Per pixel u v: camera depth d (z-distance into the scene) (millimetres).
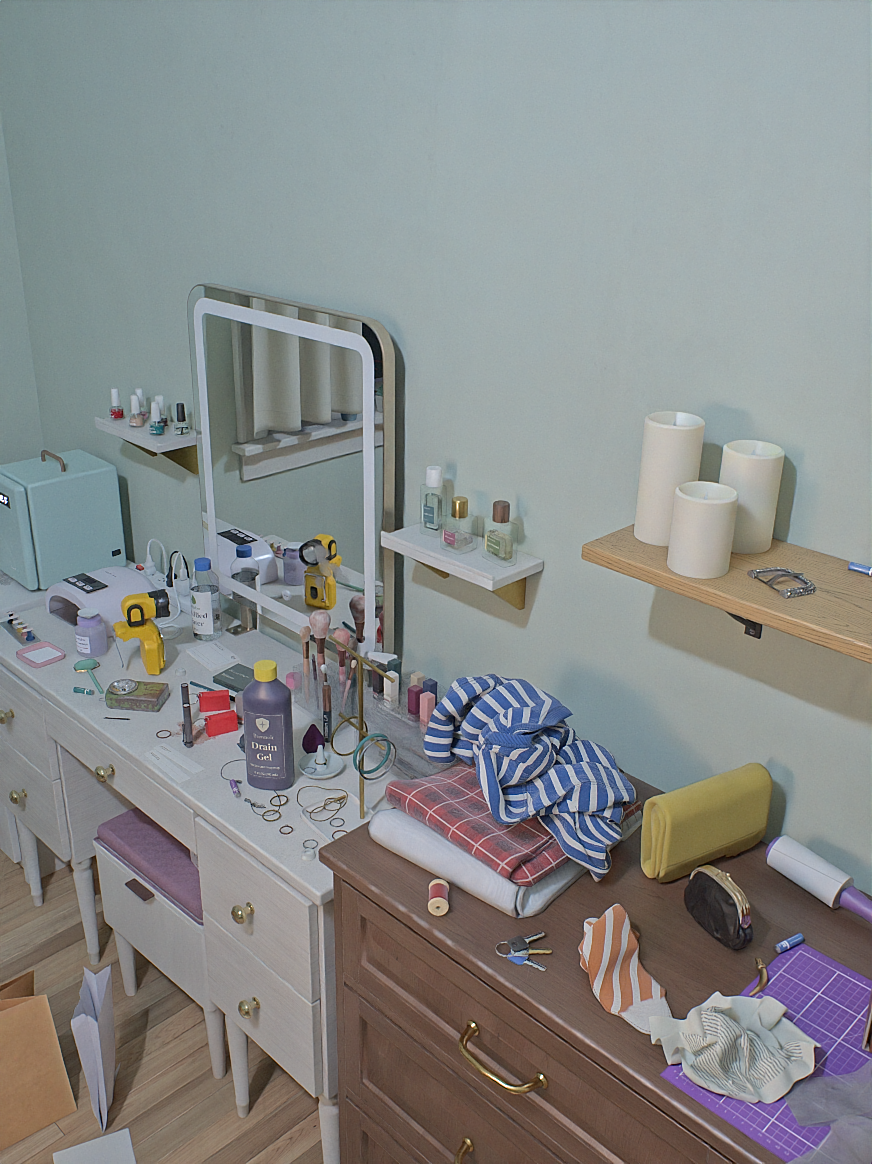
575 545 1723
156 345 2434
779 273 1363
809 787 1539
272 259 2062
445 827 1489
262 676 1786
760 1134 1135
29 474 2531
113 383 2617
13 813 2515
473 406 1797
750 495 1383
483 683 1586
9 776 2464
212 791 1862
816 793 1533
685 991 1317
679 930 1413
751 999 1269
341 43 1784
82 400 2751
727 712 1604
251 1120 2149
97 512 2603
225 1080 2235
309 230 1965
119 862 2218
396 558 2045
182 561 2478
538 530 1771
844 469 1373
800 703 1512
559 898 1465
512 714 1515
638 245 1494
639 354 1541
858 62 1229
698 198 1412
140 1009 2402
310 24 1822
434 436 1882
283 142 1950
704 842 1490
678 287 1468
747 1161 1117
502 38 1559
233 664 2271
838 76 1249
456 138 1668
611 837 1454
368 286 1896
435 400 1856
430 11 1637
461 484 1868
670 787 1721
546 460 1718
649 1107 1226
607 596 1705
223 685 2183
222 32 1985
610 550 1417
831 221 1299
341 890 1572
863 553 1386
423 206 1754
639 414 1569
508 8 1538
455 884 1481
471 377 1783
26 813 2451
